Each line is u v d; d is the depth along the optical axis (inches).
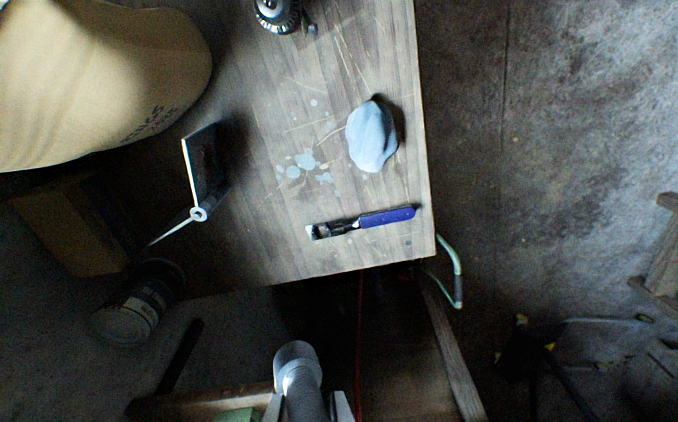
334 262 17.46
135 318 14.06
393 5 10.97
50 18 5.42
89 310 15.64
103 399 15.40
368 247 16.85
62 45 5.91
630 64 42.02
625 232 56.94
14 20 5.22
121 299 14.41
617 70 42.44
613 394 86.61
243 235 16.52
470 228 56.92
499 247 59.20
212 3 11.00
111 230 13.98
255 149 13.92
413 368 41.87
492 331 72.62
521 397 88.10
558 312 68.80
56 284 14.35
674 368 67.86
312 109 12.94
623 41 40.58
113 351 16.47
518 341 67.82
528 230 56.99
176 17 9.50
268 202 15.40
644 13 38.91
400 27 11.32
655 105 44.84
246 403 15.48
